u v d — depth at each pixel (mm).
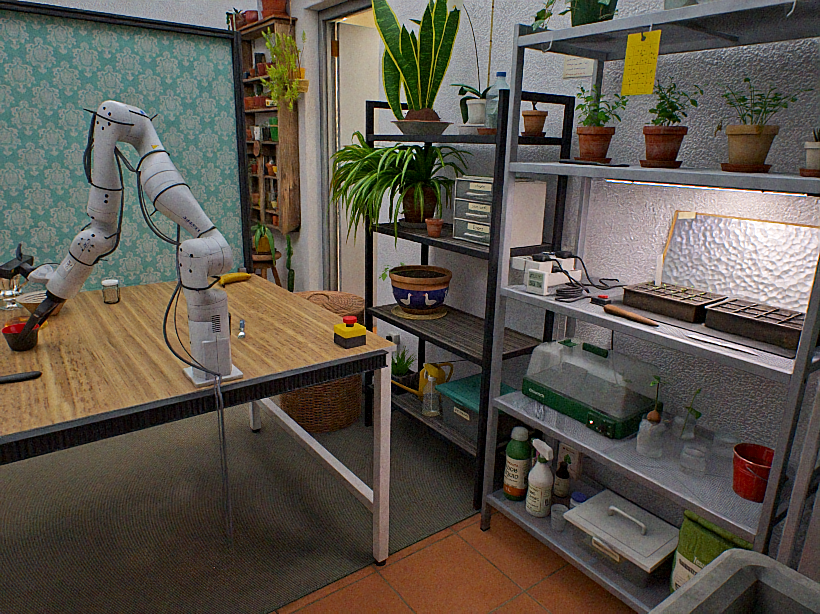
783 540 1163
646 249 1811
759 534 1223
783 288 1461
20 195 1924
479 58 2289
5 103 1843
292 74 3353
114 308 1910
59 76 1913
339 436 2621
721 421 1693
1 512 2035
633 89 1284
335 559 1848
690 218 1671
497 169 1777
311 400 2677
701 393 1731
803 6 1162
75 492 2160
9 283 1843
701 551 1426
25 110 1879
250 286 2243
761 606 656
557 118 2018
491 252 1851
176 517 2032
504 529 2020
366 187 2189
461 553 1896
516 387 2383
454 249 2001
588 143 1648
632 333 1406
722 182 1183
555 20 1968
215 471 2320
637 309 1540
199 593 1695
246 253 2424
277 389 1397
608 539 1601
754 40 1437
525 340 2182
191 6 3860
